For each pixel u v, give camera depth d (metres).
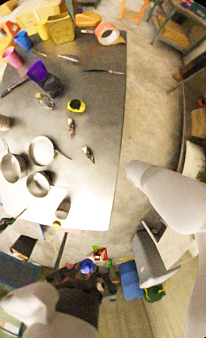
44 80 0.219
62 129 0.334
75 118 0.326
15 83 0.235
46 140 0.338
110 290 0.090
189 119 0.717
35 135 0.330
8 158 0.322
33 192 0.354
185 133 0.757
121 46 0.230
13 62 0.172
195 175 0.735
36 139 0.332
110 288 0.094
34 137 0.331
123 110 0.328
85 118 0.329
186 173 0.802
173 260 0.555
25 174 0.351
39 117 0.312
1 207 0.996
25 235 1.216
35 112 0.304
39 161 0.357
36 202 0.408
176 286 0.630
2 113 0.279
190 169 0.762
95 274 0.133
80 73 0.273
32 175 0.354
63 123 0.328
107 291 0.091
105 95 0.308
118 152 0.371
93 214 0.440
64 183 0.390
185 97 0.648
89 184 0.398
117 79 0.289
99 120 0.334
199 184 0.093
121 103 0.320
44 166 0.342
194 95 0.634
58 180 0.385
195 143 0.791
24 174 0.337
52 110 0.310
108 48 0.234
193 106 0.674
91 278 0.116
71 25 0.118
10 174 0.342
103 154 0.369
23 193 0.392
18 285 0.931
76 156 0.365
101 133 0.348
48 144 0.343
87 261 0.174
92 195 0.412
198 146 0.761
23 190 0.388
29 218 0.434
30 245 1.129
